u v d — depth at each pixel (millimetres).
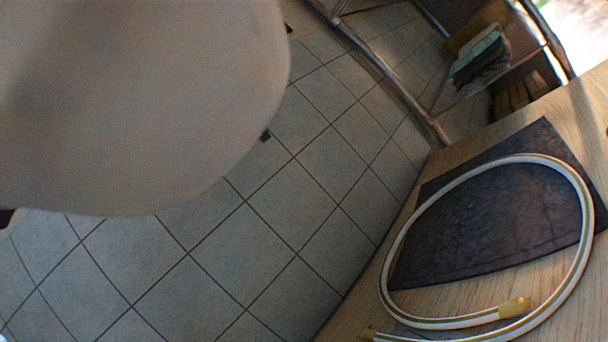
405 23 719
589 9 947
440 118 572
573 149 146
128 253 226
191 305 236
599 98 128
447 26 879
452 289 181
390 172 424
